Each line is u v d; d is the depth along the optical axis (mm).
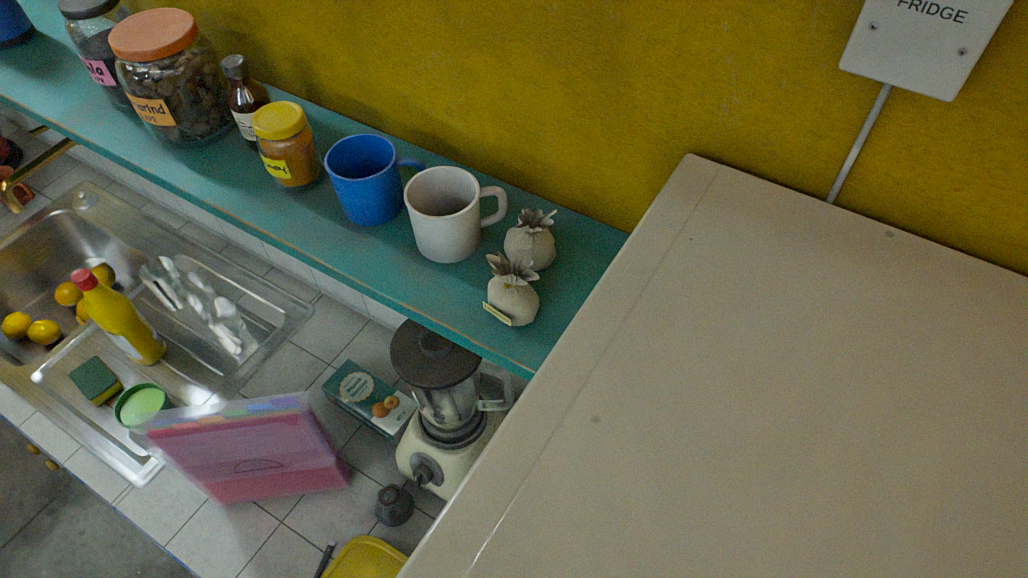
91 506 2060
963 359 492
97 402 1294
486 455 449
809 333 508
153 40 797
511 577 399
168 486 1196
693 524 418
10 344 1596
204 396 1317
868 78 513
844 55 476
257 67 976
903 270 547
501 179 854
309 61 895
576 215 811
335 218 811
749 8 524
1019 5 425
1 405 1301
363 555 1047
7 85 998
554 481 437
